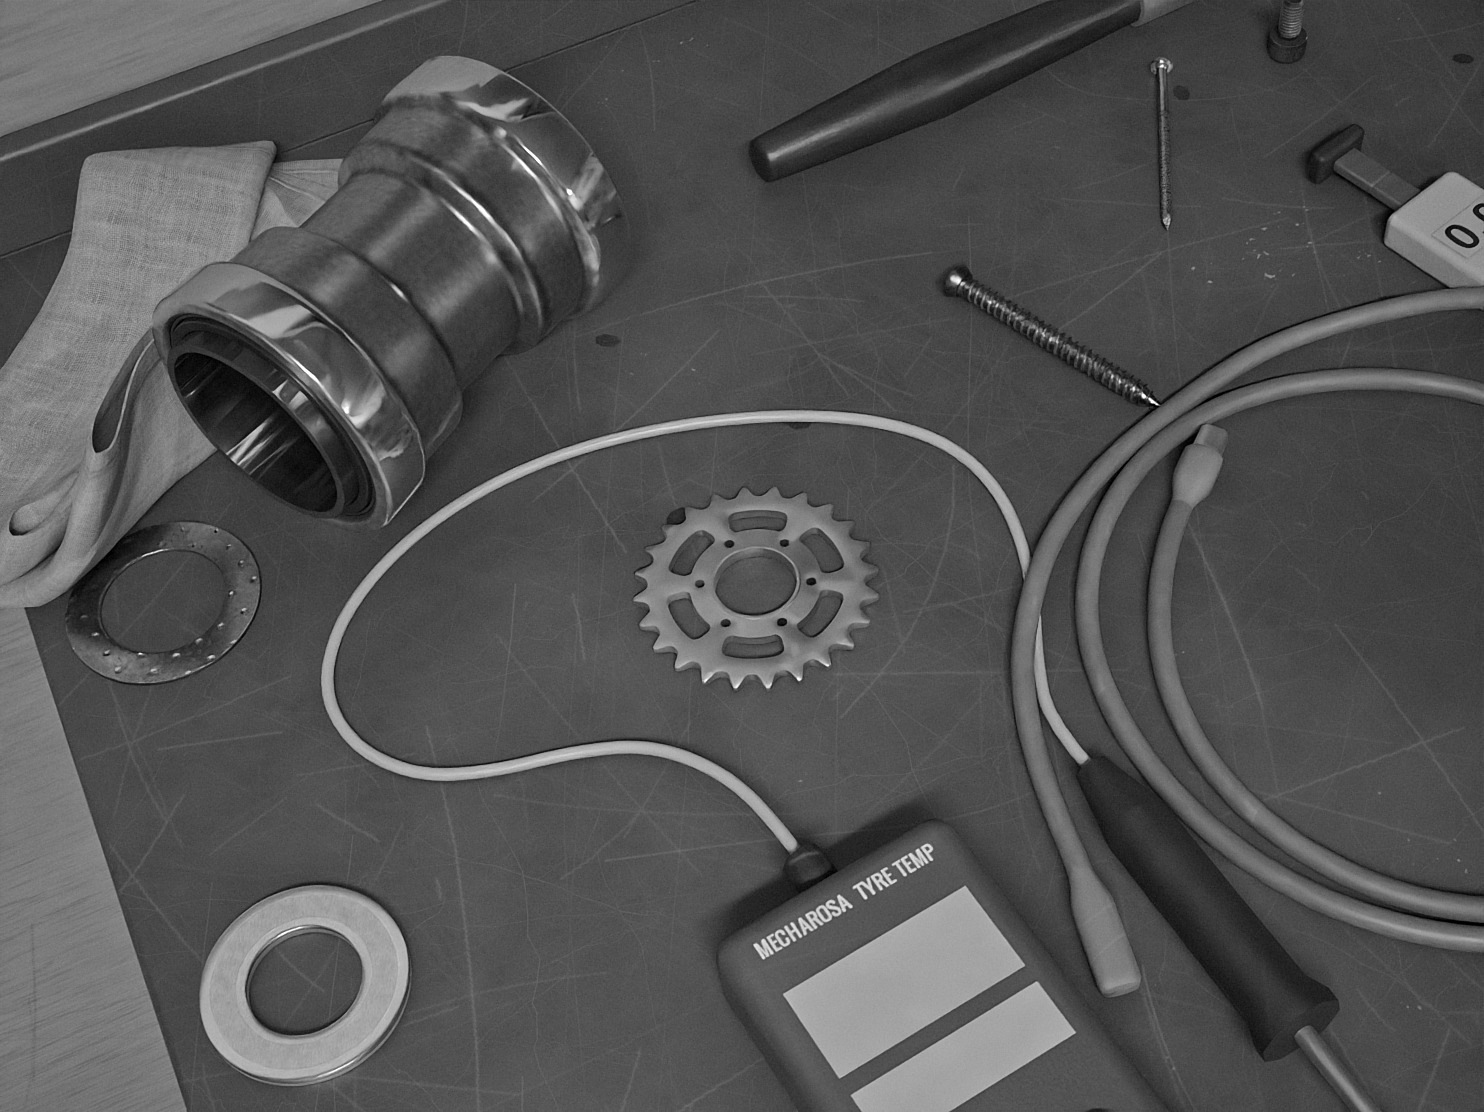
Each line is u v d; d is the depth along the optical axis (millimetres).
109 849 610
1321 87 750
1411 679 610
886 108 734
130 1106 1231
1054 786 591
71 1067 1175
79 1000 1131
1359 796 590
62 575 638
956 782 602
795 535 650
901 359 693
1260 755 600
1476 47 755
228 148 743
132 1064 1199
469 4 757
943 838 561
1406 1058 546
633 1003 571
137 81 739
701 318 710
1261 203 720
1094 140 743
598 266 665
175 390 649
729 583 647
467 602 650
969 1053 525
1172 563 631
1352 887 570
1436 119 737
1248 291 698
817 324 704
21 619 905
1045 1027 528
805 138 729
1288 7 742
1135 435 659
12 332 730
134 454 647
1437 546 635
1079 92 758
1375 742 599
